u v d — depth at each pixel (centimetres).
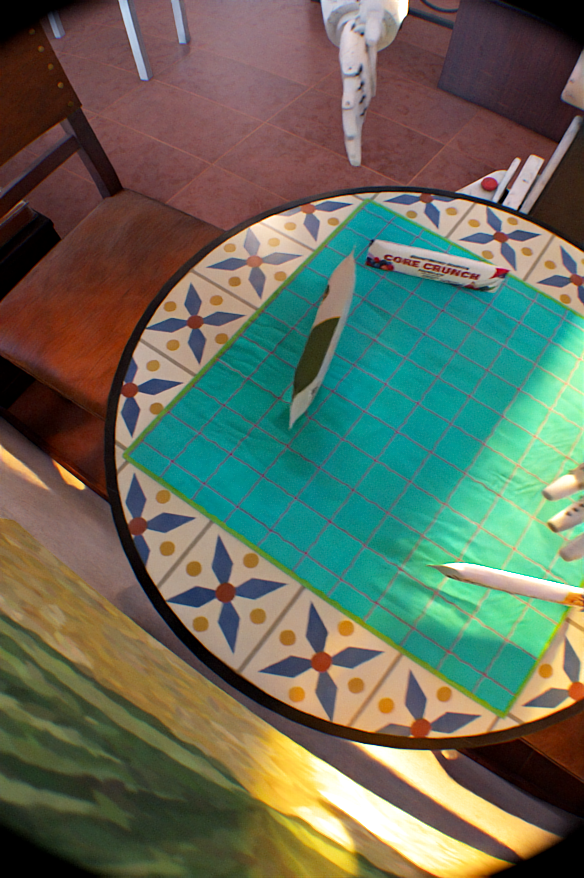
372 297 48.7
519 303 48.5
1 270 93.1
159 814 15.5
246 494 42.1
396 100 163.7
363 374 45.9
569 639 37.9
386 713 36.3
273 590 39.5
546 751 58.4
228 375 45.9
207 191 148.0
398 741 35.5
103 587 48.8
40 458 97.3
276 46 176.5
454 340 47.0
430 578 39.7
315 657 37.8
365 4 34.5
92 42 182.6
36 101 64.6
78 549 55.6
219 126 158.7
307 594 39.4
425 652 37.7
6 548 30.6
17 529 35.7
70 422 122.4
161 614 38.8
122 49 178.8
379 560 40.2
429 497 41.9
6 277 96.4
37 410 123.6
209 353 46.8
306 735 45.4
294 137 156.3
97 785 15.0
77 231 86.2
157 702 24.7
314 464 43.0
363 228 51.7
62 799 13.0
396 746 35.3
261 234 51.5
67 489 86.6
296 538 40.8
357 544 40.6
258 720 31.8
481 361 46.3
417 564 40.1
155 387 45.6
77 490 93.1
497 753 96.3
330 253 50.5
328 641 38.2
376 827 25.1
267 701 36.6
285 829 19.6
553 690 36.5
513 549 40.4
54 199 148.3
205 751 22.7
